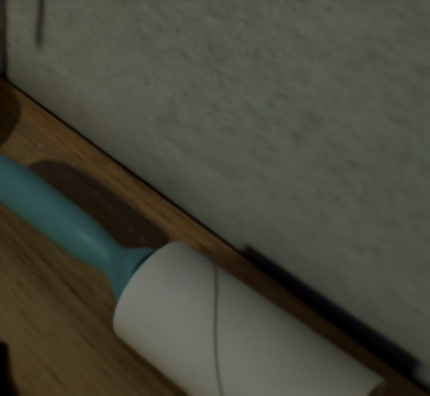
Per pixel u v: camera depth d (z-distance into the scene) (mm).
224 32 363
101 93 458
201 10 370
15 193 382
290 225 372
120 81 439
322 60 324
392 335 345
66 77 482
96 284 377
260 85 356
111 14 425
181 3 379
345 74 317
